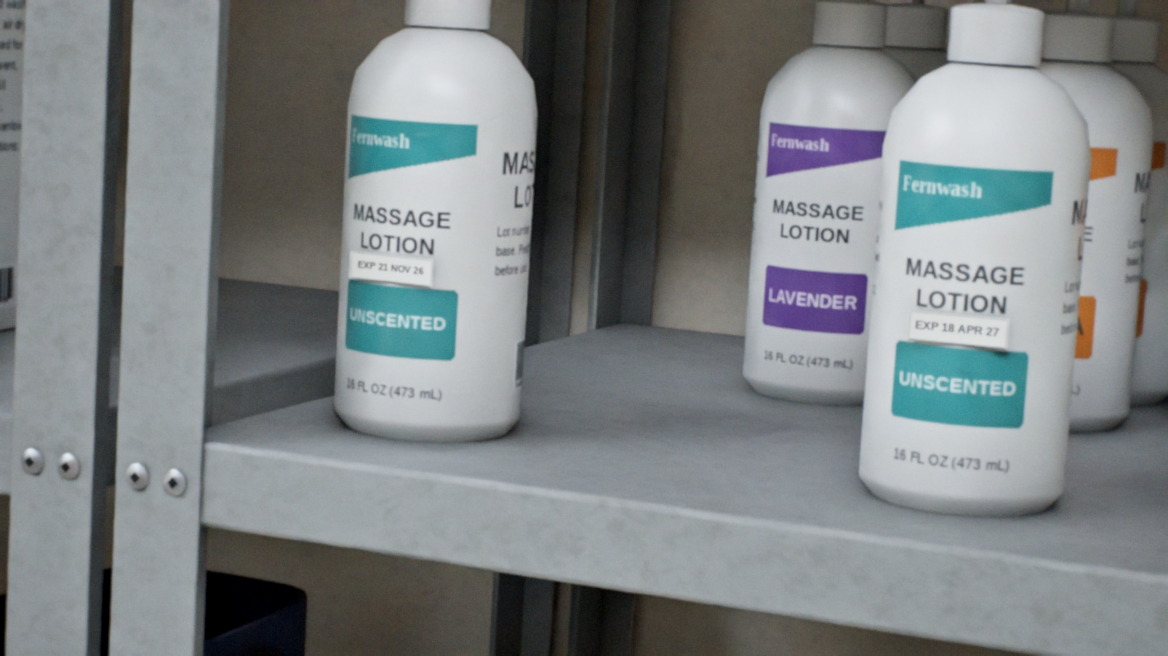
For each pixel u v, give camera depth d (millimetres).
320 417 991
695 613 1354
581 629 1334
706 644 1353
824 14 1099
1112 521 878
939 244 861
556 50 1339
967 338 859
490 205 943
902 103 881
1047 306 864
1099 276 1053
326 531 910
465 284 943
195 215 916
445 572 1410
